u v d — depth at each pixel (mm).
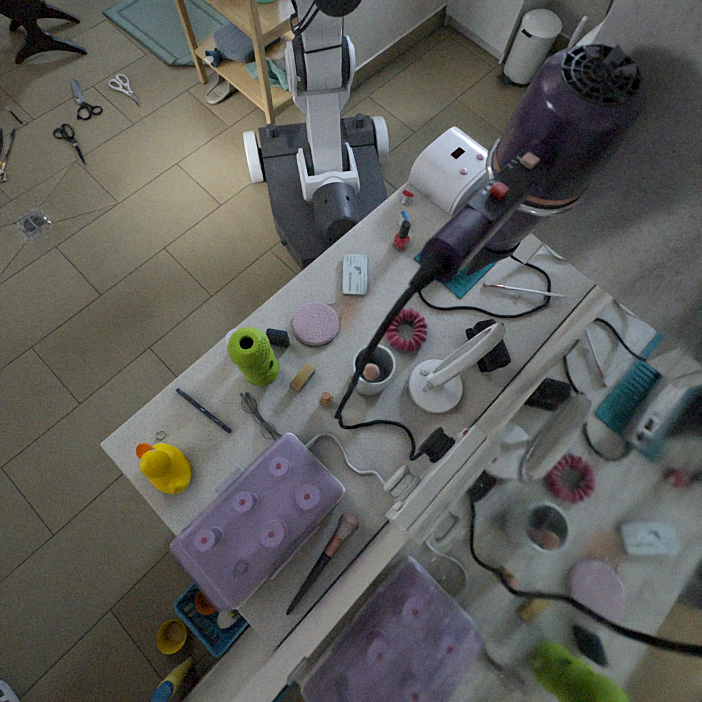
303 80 1251
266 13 1539
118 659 1311
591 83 314
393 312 286
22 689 1282
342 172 1506
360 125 1722
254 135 1716
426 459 754
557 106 318
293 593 679
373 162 1733
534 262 890
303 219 1633
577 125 317
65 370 1581
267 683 536
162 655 1318
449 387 778
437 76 2130
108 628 1334
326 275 859
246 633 1260
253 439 752
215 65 1837
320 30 1139
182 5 1725
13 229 1755
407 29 2075
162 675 1303
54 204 1801
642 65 352
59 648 1314
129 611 1350
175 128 1956
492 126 2043
